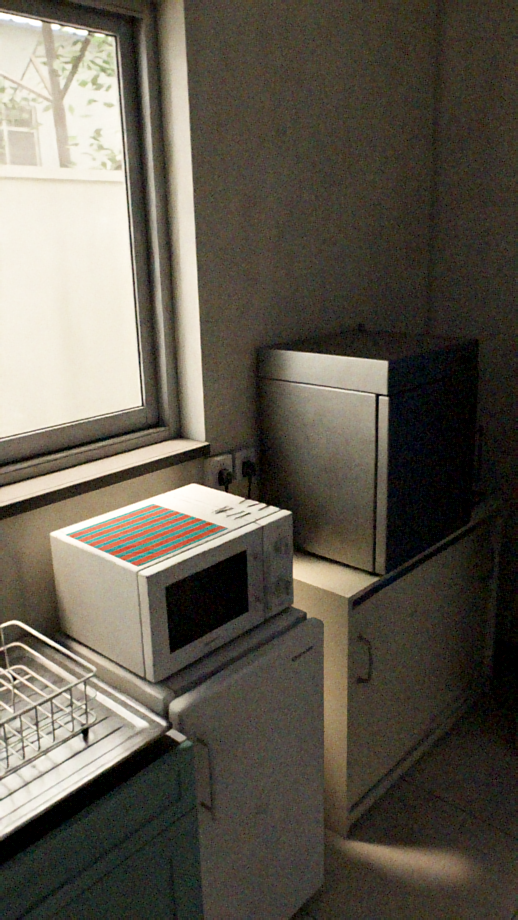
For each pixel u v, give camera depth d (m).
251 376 2.212
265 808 1.742
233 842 1.670
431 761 2.522
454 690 2.708
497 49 2.511
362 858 2.138
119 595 1.533
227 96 1.953
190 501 1.850
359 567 2.098
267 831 1.765
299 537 2.229
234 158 2.010
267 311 2.215
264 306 2.201
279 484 2.235
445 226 2.782
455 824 2.252
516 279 2.647
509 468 2.833
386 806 2.330
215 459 2.114
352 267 2.491
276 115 2.100
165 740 1.443
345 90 2.305
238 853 1.692
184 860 1.450
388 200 2.579
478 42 2.547
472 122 2.624
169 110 1.911
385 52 2.421
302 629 1.751
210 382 2.090
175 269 2.033
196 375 2.075
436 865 2.108
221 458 2.128
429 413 2.067
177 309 2.065
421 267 2.815
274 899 1.842
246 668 1.603
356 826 2.254
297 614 1.814
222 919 1.690
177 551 1.557
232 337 2.124
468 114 2.627
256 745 1.671
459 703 2.700
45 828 1.882
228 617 1.671
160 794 1.376
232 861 1.680
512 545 2.899
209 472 2.112
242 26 1.950
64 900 1.233
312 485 2.146
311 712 1.818
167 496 1.891
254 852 1.740
